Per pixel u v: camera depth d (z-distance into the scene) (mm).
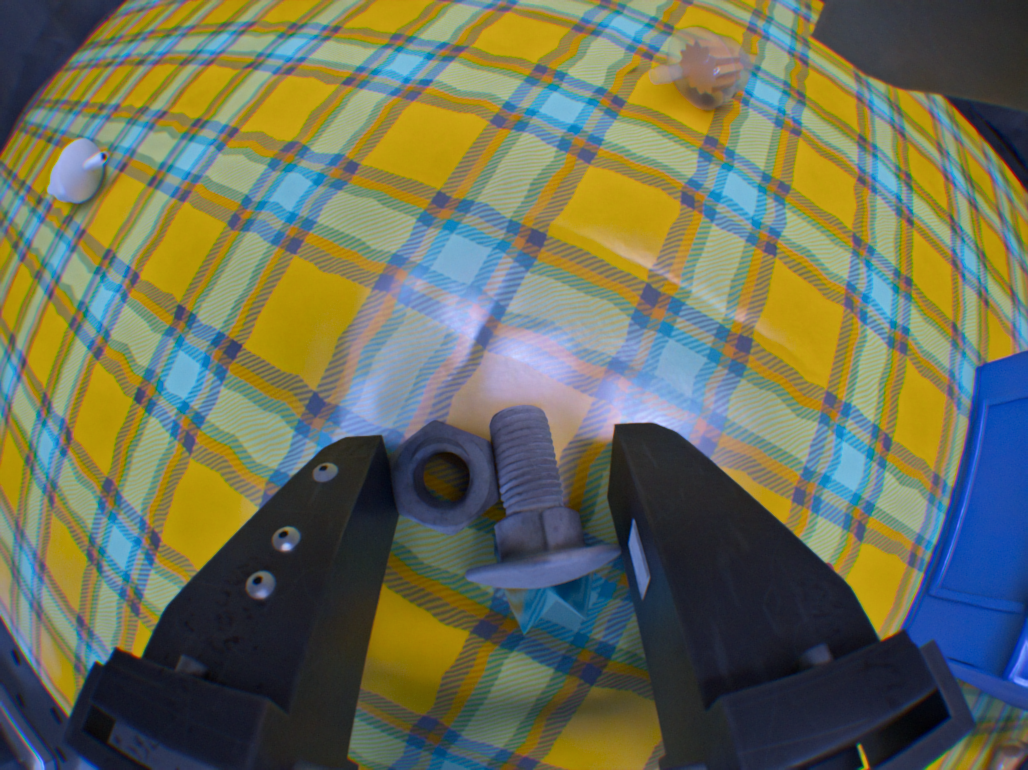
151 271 137
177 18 183
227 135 149
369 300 131
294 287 134
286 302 133
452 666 111
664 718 58
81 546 113
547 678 111
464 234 136
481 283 134
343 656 66
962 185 155
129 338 131
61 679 97
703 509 78
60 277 138
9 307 135
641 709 109
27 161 163
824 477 123
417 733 107
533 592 111
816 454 124
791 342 132
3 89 139
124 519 117
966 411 128
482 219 138
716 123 150
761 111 153
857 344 132
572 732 107
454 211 138
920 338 134
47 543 112
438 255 134
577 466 124
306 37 163
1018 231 154
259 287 134
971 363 133
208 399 127
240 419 125
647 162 143
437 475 124
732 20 167
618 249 136
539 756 105
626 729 107
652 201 139
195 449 123
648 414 127
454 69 154
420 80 153
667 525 75
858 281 138
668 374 129
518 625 114
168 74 164
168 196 144
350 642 70
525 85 150
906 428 126
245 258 137
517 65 153
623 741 106
